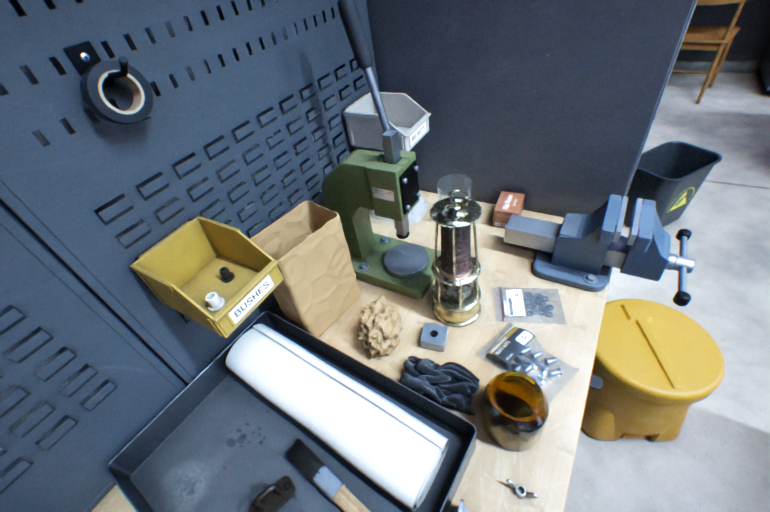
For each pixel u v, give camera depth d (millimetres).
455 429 492
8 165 340
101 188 409
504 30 621
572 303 619
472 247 759
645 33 531
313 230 660
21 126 341
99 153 399
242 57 515
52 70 350
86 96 355
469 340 598
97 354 450
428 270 694
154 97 432
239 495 478
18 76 331
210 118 498
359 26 518
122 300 459
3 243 351
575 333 577
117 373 477
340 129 740
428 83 753
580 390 511
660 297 1677
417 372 547
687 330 1125
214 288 500
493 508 427
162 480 507
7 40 320
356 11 510
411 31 704
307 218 638
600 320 587
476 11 625
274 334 608
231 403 578
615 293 1732
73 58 359
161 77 433
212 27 469
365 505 447
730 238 1867
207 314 410
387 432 455
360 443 454
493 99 705
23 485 417
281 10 551
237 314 438
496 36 633
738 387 1345
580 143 673
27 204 359
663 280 1743
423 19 678
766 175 2178
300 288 568
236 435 538
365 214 713
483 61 670
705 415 1294
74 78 365
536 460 456
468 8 628
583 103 629
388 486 427
